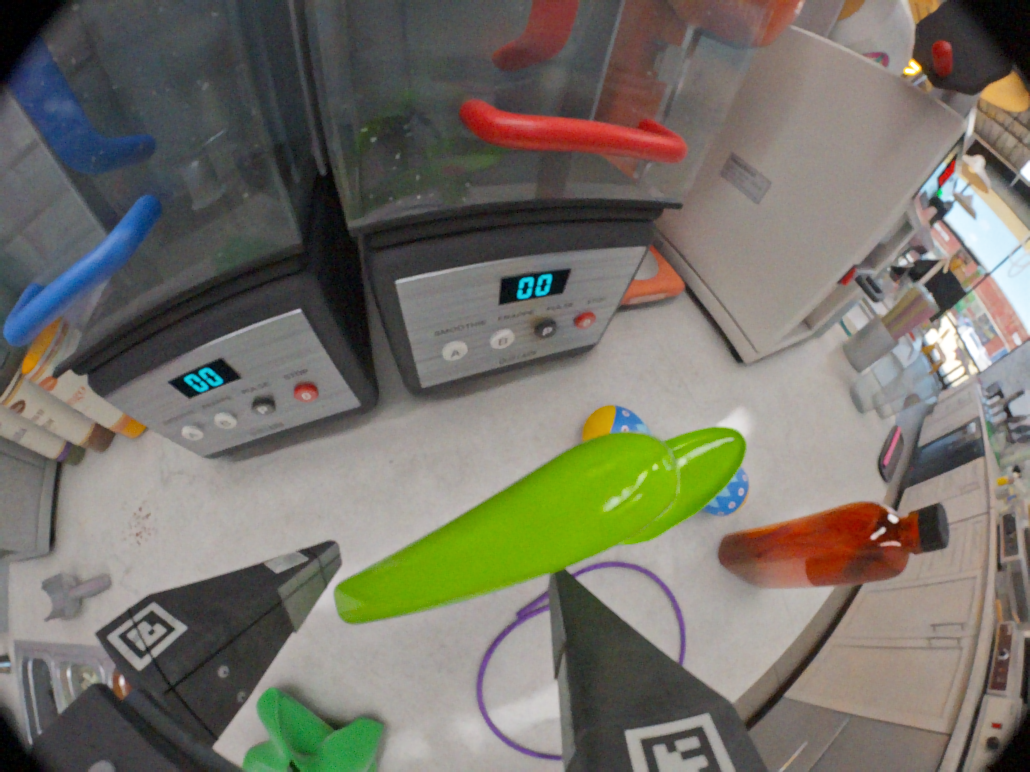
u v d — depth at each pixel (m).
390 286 0.161
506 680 0.196
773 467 0.314
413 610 0.069
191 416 0.159
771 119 0.192
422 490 0.263
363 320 0.275
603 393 0.330
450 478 0.271
